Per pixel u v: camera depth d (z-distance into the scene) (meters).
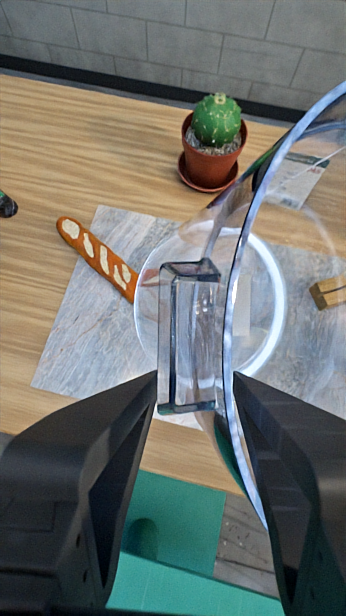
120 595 0.469
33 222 0.527
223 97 0.435
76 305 0.475
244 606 0.467
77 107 0.622
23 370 0.442
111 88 1.949
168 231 0.524
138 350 0.453
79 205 0.541
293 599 0.079
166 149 0.589
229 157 0.474
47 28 1.710
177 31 1.576
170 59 1.708
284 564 0.083
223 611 0.464
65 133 0.597
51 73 1.951
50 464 0.067
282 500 0.092
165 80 1.823
